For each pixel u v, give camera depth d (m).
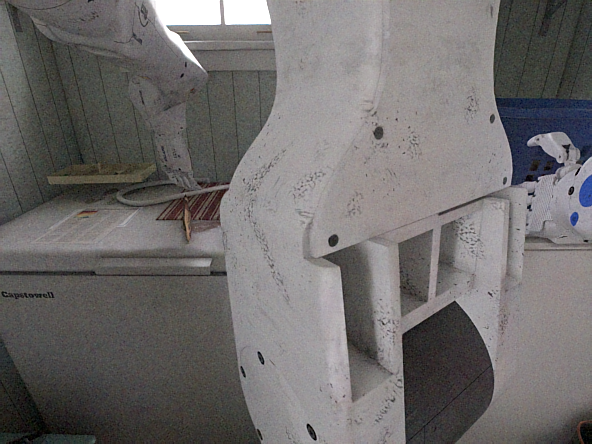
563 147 0.363
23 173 1.008
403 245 0.222
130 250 0.748
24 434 0.739
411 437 0.200
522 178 0.723
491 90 0.201
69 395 0.953
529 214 0.438
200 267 0.720
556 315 0.752
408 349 0.224
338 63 0.166
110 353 0.881
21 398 0.990
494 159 0.223
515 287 0.248
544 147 0.391
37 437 0.730
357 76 0.156
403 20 0.145
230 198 0.208
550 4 1.066
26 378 0.924
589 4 1.043
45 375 0.918
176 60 0.471
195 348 0.872
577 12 1.079
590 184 0.263
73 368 0.905
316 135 0.166
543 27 1.095
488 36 0.186
